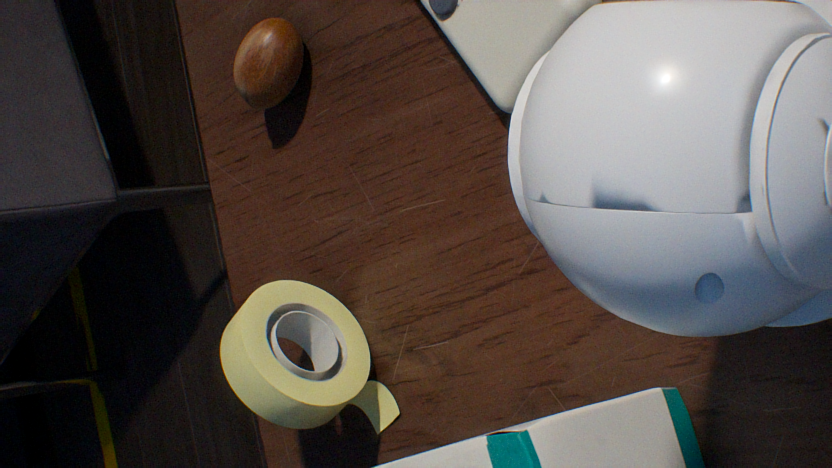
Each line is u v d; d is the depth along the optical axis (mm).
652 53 251
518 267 442
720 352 382
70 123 1550
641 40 253
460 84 455
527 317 441
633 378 408
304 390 475
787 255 248
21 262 1575
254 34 504
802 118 242
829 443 356
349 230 508
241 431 1939
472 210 456
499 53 414
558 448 353
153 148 2056
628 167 249
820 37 251
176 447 2091
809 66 246
